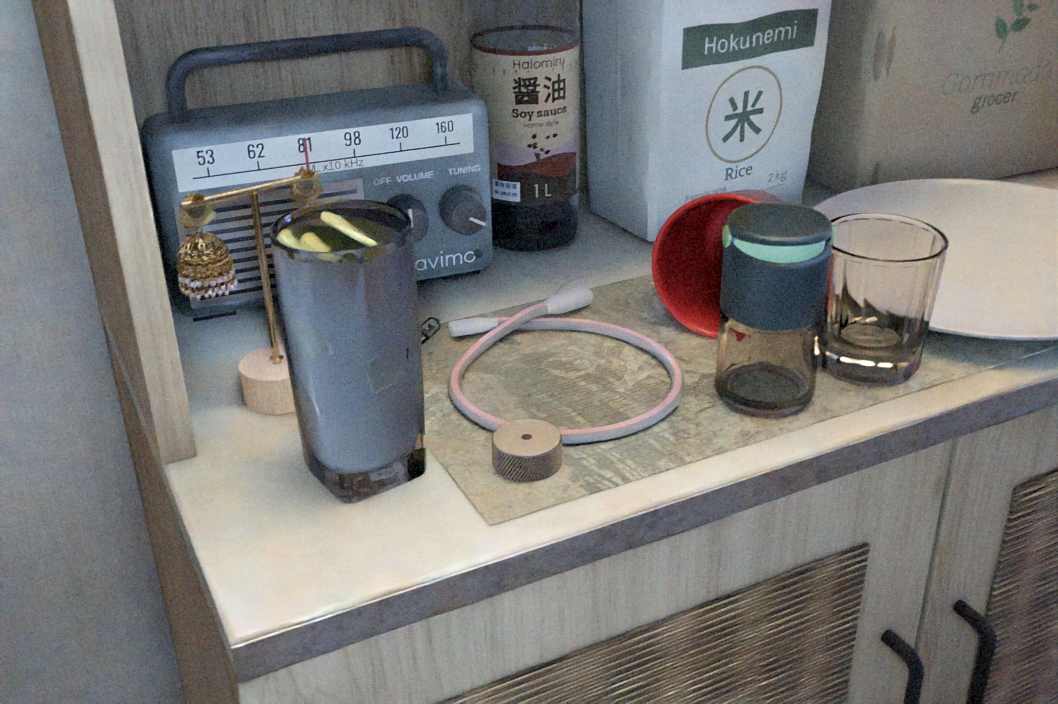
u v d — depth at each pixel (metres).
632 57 0.845
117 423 0.910
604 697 0.656
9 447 0.878
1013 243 0.857
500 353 0.744
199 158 0.733
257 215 0.645
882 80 0.918
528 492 0.608
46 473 0.900
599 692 0.652
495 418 0.659
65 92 0.657
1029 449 0.751
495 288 0.834
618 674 0.653
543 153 0.845
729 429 0.659
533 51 0.808
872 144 0.942
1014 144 1.003
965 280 0.808
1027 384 0.706
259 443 0.657
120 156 0.557
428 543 0.574
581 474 0.622
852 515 0.694
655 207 0.883
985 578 0.793
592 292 0.822
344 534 0.581
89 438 0.904
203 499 0.610
